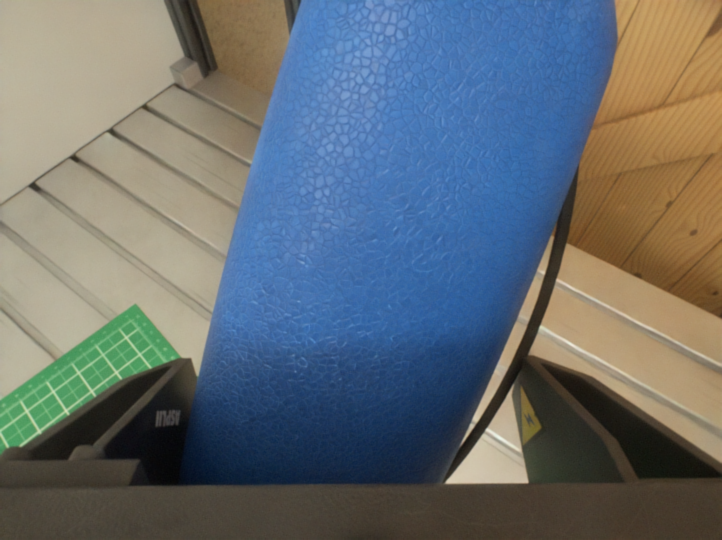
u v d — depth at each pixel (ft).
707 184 2.720
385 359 0.285
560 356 1.467
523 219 0.276
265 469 0.302
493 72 0.245
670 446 0.293
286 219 0.261
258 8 2.702
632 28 2.418
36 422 1.403
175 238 1.754
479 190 0.262
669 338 1.489
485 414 0.386
